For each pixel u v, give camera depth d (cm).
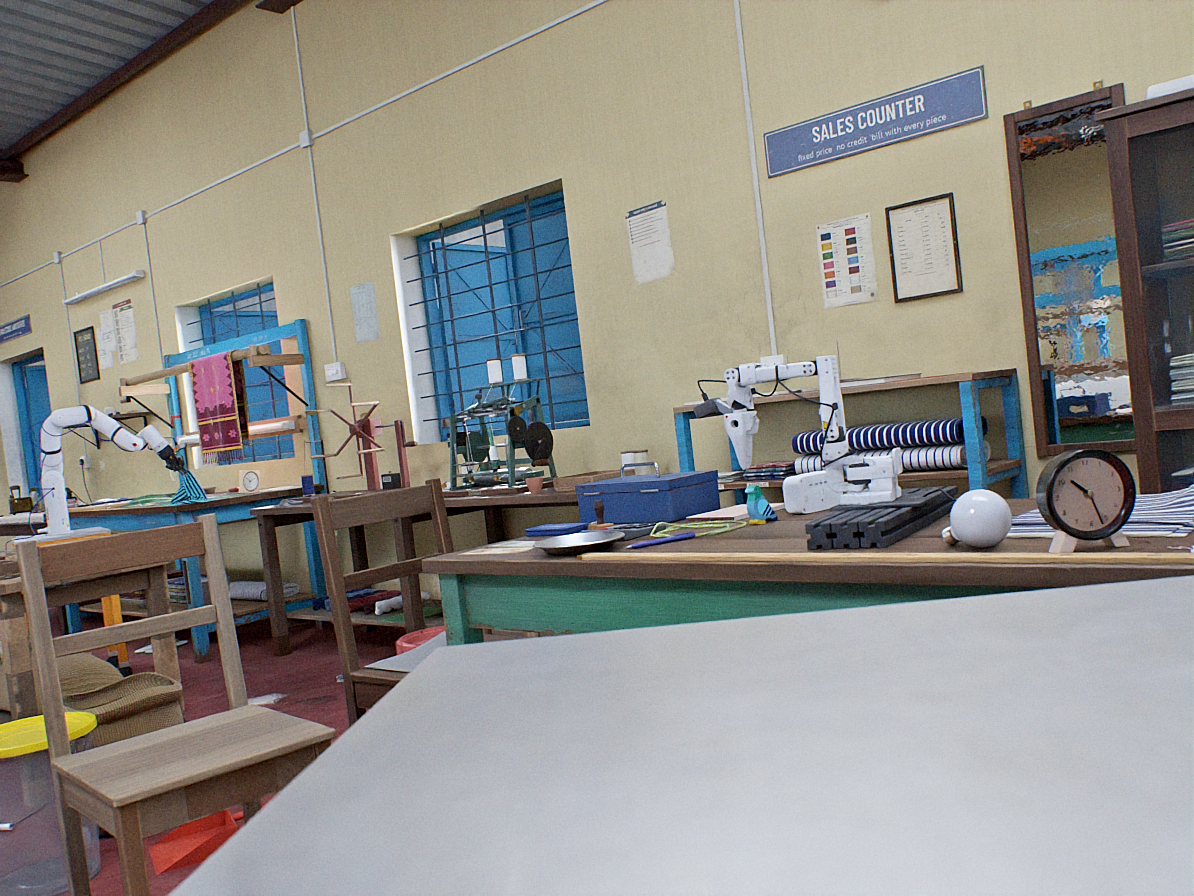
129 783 182.9
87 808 193.5
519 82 450.4
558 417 484.6
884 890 35.7
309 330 574.7
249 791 193.2
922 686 59.0
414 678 75.3
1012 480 323.5
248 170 598.6
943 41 327.8
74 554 213.7
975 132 324.2
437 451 512.9
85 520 595.3
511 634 408.6
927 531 163.4
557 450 458.4
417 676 75.8
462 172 480.1
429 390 533.1
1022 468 321.5
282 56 564.7
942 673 61.1
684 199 399.6
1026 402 322.6
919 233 338.7
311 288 569.3
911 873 36.7
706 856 40.0
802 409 375.1
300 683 448.4
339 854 44.4
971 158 325.9
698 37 387.7
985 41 319.3
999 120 319.0
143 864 179.3
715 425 401.1
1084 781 43.0
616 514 226.7
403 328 523.0
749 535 183.2
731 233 387.2
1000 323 325.3
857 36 346.5
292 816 49.6
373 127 519.5
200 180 635.0
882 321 351.3
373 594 514.6
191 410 677.9
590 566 173.8
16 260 837.3
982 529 138.5
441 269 536.5
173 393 677.8
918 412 346.2
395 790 51.7
